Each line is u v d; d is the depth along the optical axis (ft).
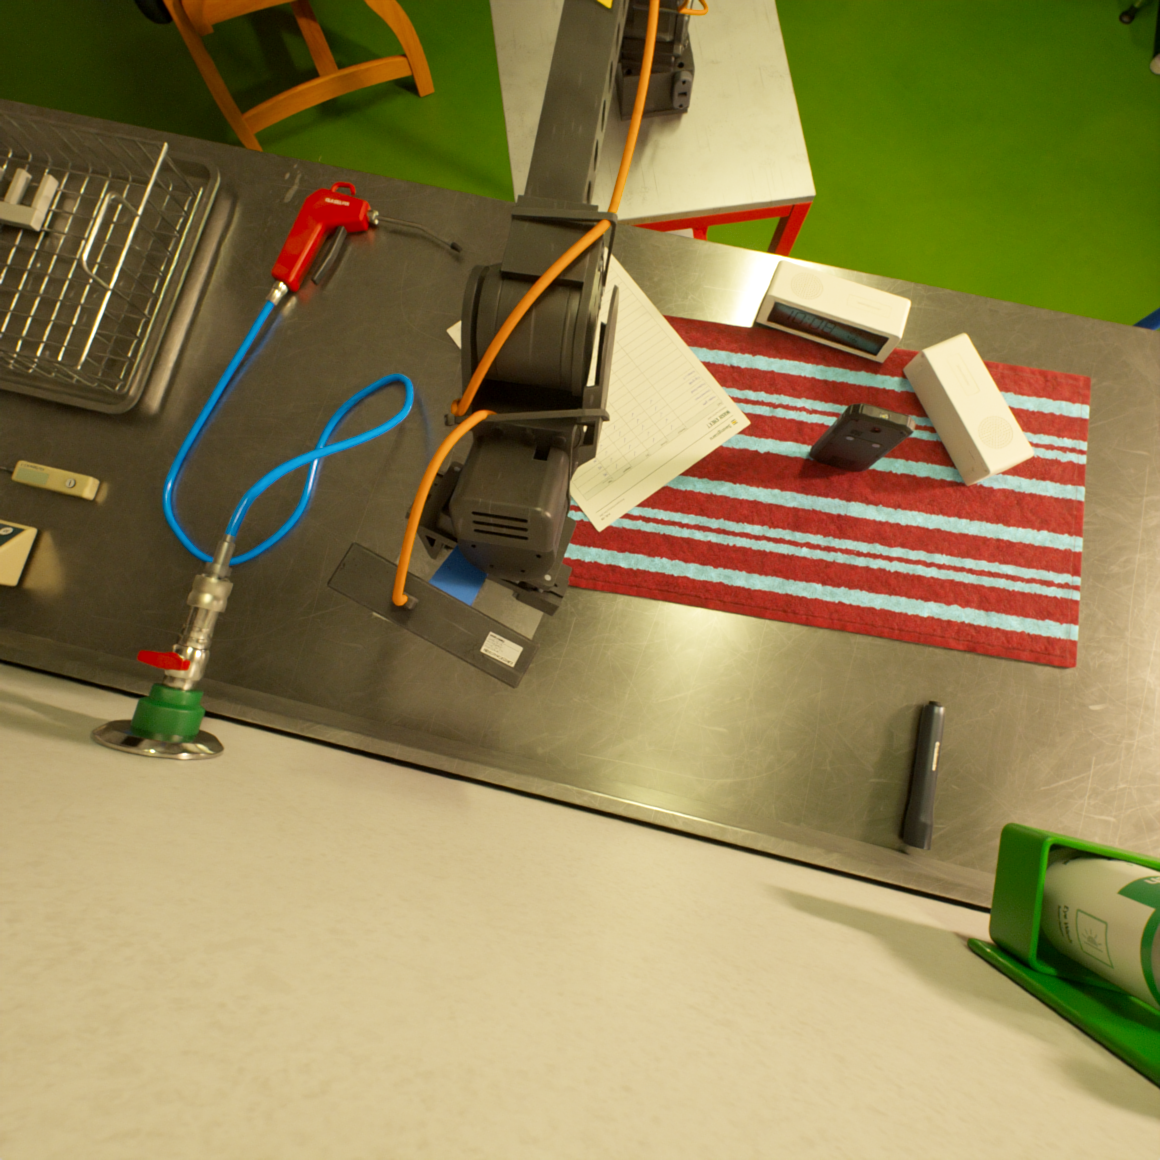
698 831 1.861
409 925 0.884
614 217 1.069
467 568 1.307
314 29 5.726
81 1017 0.556
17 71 6.140
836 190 5.788
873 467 2.358
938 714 2.159
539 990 0.792
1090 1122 0.793
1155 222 5.684
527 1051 0.662
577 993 0.807
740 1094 0.676
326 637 2.301
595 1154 0.541
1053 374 2.406
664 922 1.136
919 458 2.361
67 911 0.715
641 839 1.727
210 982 0.649
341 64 6.094
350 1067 0.575
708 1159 0.567
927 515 2.326
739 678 2.254
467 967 0.806
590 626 2.292
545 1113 0.576
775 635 2.276
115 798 1.095
